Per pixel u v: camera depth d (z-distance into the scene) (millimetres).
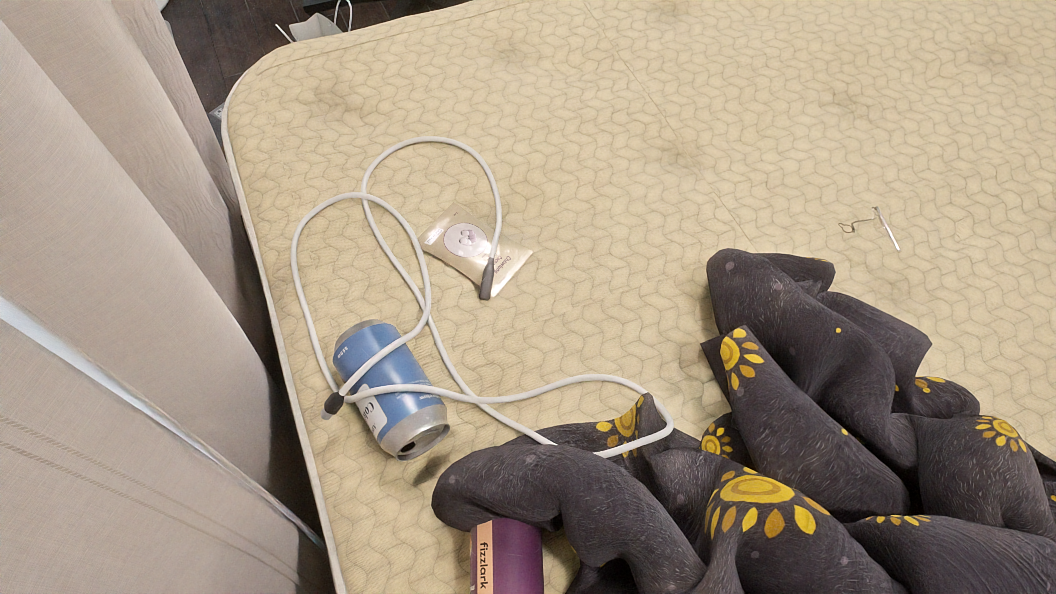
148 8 842
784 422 544
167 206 766
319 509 608
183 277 564
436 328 672
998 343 675
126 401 392
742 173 785
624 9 920
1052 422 636
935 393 622
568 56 890
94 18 595
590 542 474
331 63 859
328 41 887
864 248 731
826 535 467
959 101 850
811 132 815
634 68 864
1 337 299
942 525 465
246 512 581
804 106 835
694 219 745
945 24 915
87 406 363
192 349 605
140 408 419
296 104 823
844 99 840
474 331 673
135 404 413
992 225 755
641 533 462
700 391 643
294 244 714
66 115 422
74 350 338
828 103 836
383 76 853
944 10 928
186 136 749
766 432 546
